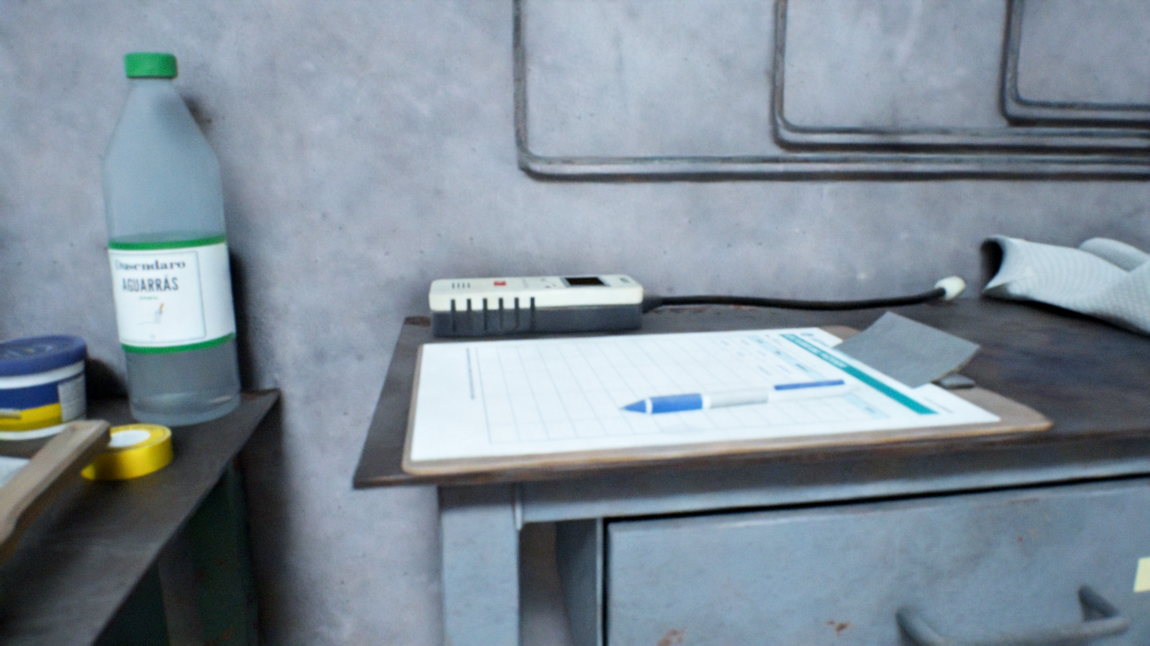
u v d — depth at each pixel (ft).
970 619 1.447
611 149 2.184
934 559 1.405
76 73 1.956
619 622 1.343
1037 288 2.229
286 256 2.126
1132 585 1.488
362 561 2.344
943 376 1.467
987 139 2.329
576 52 2.116
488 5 2.060
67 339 1.942
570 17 2.094
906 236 2.359
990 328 2.001
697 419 1.311
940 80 2.270
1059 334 1.930
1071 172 2.390
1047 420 1.291
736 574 1.354
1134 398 1.428
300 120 2.057
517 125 2.055
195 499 1.490
